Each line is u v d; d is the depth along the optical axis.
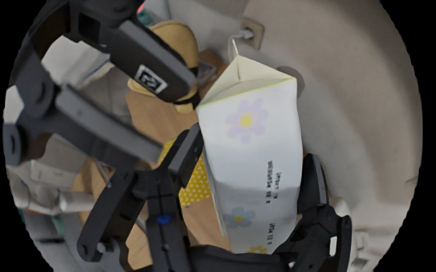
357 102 0.145
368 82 0.101
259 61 0.357
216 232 0.305
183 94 0.051
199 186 0.353
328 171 0.303
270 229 0.072
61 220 0.715
